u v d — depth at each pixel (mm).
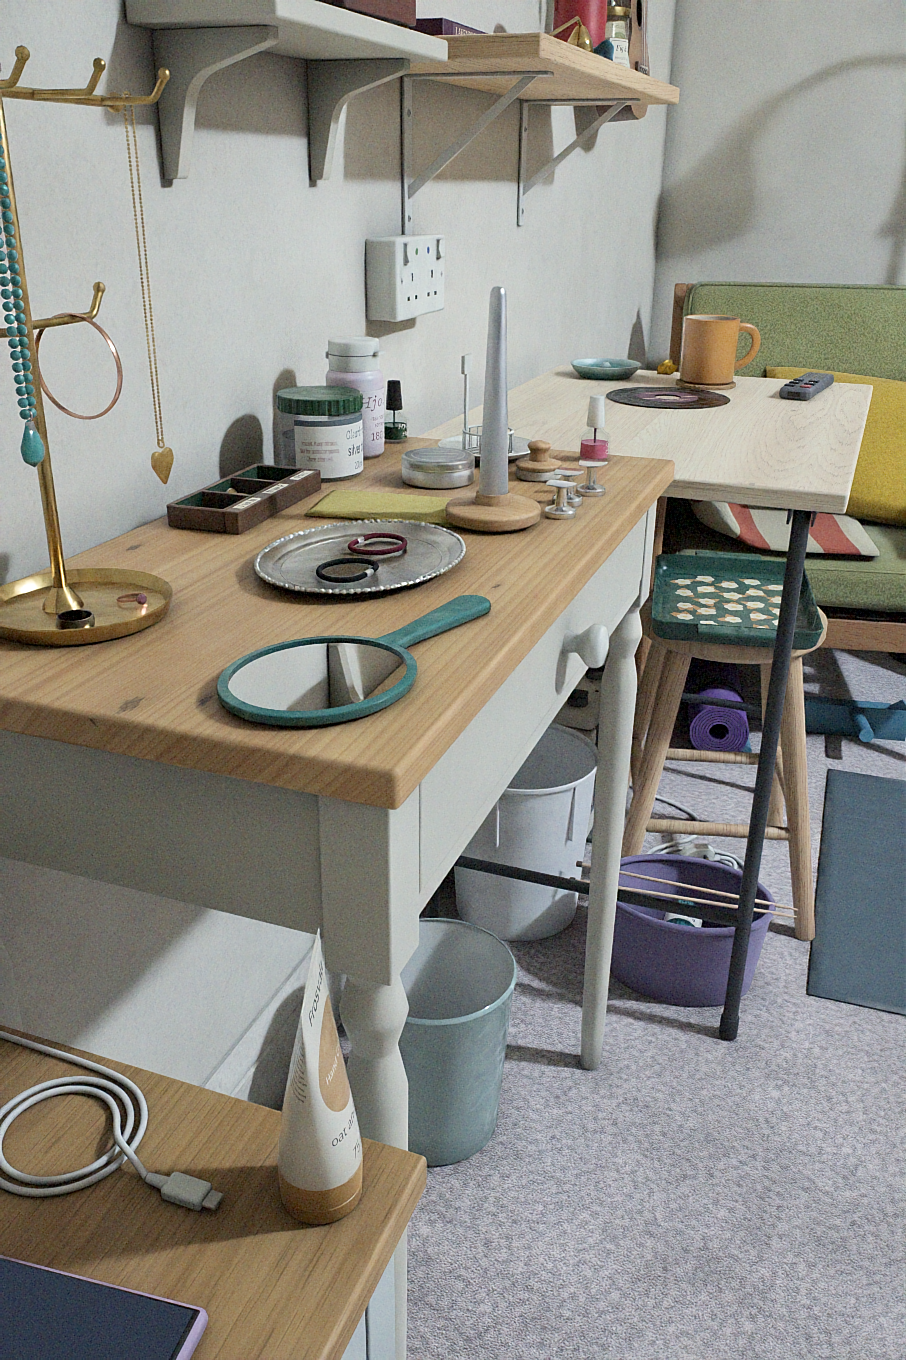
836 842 1874
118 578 752
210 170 943
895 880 1773
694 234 2619
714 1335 1074
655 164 2512
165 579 772
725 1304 1104
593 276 2158
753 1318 1091
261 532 877
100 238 828
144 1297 454
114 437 878
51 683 612
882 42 2352
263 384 1076
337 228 1167
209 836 615
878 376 2339
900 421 2202
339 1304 463
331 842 575
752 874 1361
